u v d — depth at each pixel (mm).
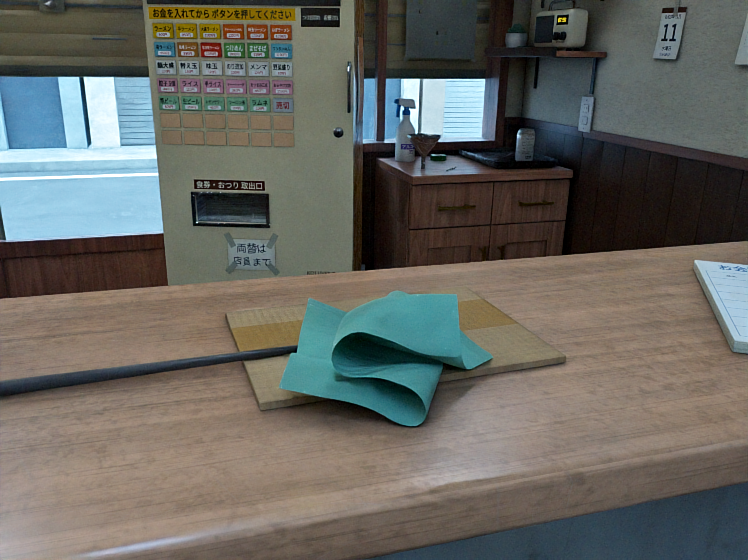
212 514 251
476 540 321
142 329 418
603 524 342
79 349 388
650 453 296
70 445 294
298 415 321
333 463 284
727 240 1768
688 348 402
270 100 1912
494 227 2389
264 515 251
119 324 425
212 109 1927
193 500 259
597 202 2304
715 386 356
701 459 304
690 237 1895
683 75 1873
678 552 367
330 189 1986
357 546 263
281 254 2063
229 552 246
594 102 2276
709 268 530
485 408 330
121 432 304
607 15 2173
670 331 427
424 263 2355
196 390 343
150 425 311
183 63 1890
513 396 342
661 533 358
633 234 2133
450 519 272
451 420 319
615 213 2213
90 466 279
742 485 364
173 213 2042
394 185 2419
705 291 494
